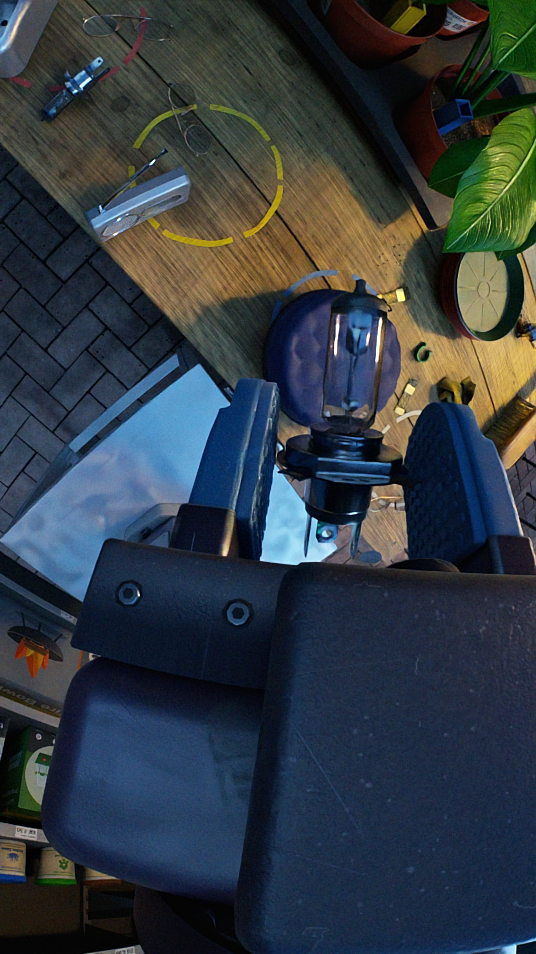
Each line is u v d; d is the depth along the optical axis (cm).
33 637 113.2
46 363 98.7
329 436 9.6
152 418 56.8
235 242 34.4
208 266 35.0
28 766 76.5
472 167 14.3
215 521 6.3
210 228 33.0
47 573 63.8
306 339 34.4
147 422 56.8
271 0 19.8
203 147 28.2
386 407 50.1
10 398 99.3
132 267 32.7
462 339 48.3
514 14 6.0
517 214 17.1
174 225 31.8
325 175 32.8
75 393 106.3
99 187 27.4
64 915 58.8
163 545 53.3
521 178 15.6
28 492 115.6
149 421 56.8
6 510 115.6
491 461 7.2
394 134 27.4
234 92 25.5
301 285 38.8
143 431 57.3
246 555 8.1
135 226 30.7
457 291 39.0
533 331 47.2
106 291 94.8
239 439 7.5
